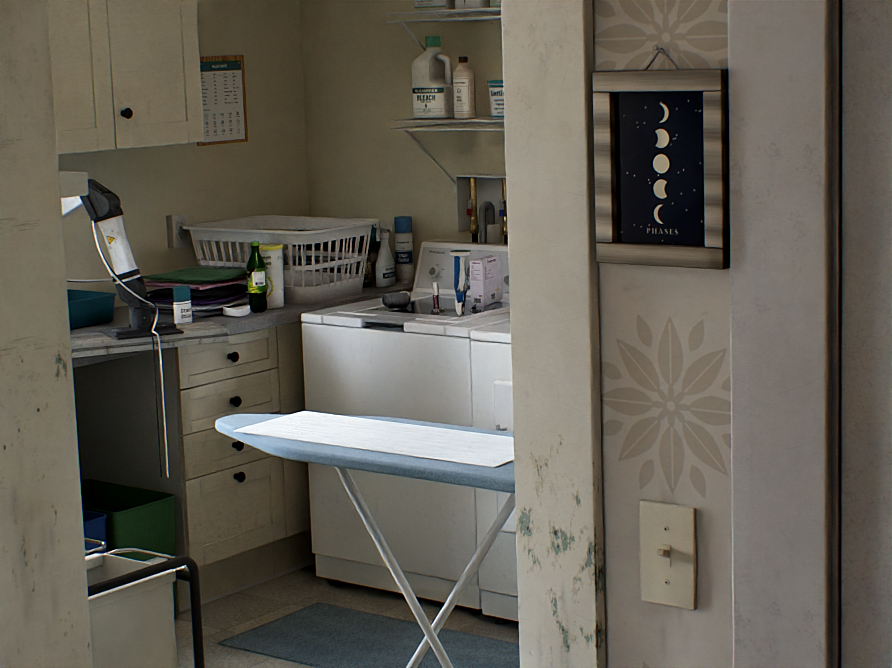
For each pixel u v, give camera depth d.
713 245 1.865
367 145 6.642
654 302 1.941
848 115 1.771
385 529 5.764
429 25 6.384
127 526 5.479
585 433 2.000
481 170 6.338
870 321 1.790
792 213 1.810
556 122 1.962
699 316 1.909
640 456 1.981
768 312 1.843
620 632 2.033
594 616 2.030
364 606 5.760
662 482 1.969
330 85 6.709
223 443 5.783
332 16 6.653
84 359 5.241
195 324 5.419
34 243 2.770
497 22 6.202
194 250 6.410
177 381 5.608
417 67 6.158
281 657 5.289
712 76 1.837
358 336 5.712
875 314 1.785
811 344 1.819
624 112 1.919
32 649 2.826
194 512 5.692
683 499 1.955
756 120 1.819
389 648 5.335
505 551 5.437
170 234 6.291
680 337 1.927
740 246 1.852
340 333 5.758
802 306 1.819
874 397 1.799
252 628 5.562
